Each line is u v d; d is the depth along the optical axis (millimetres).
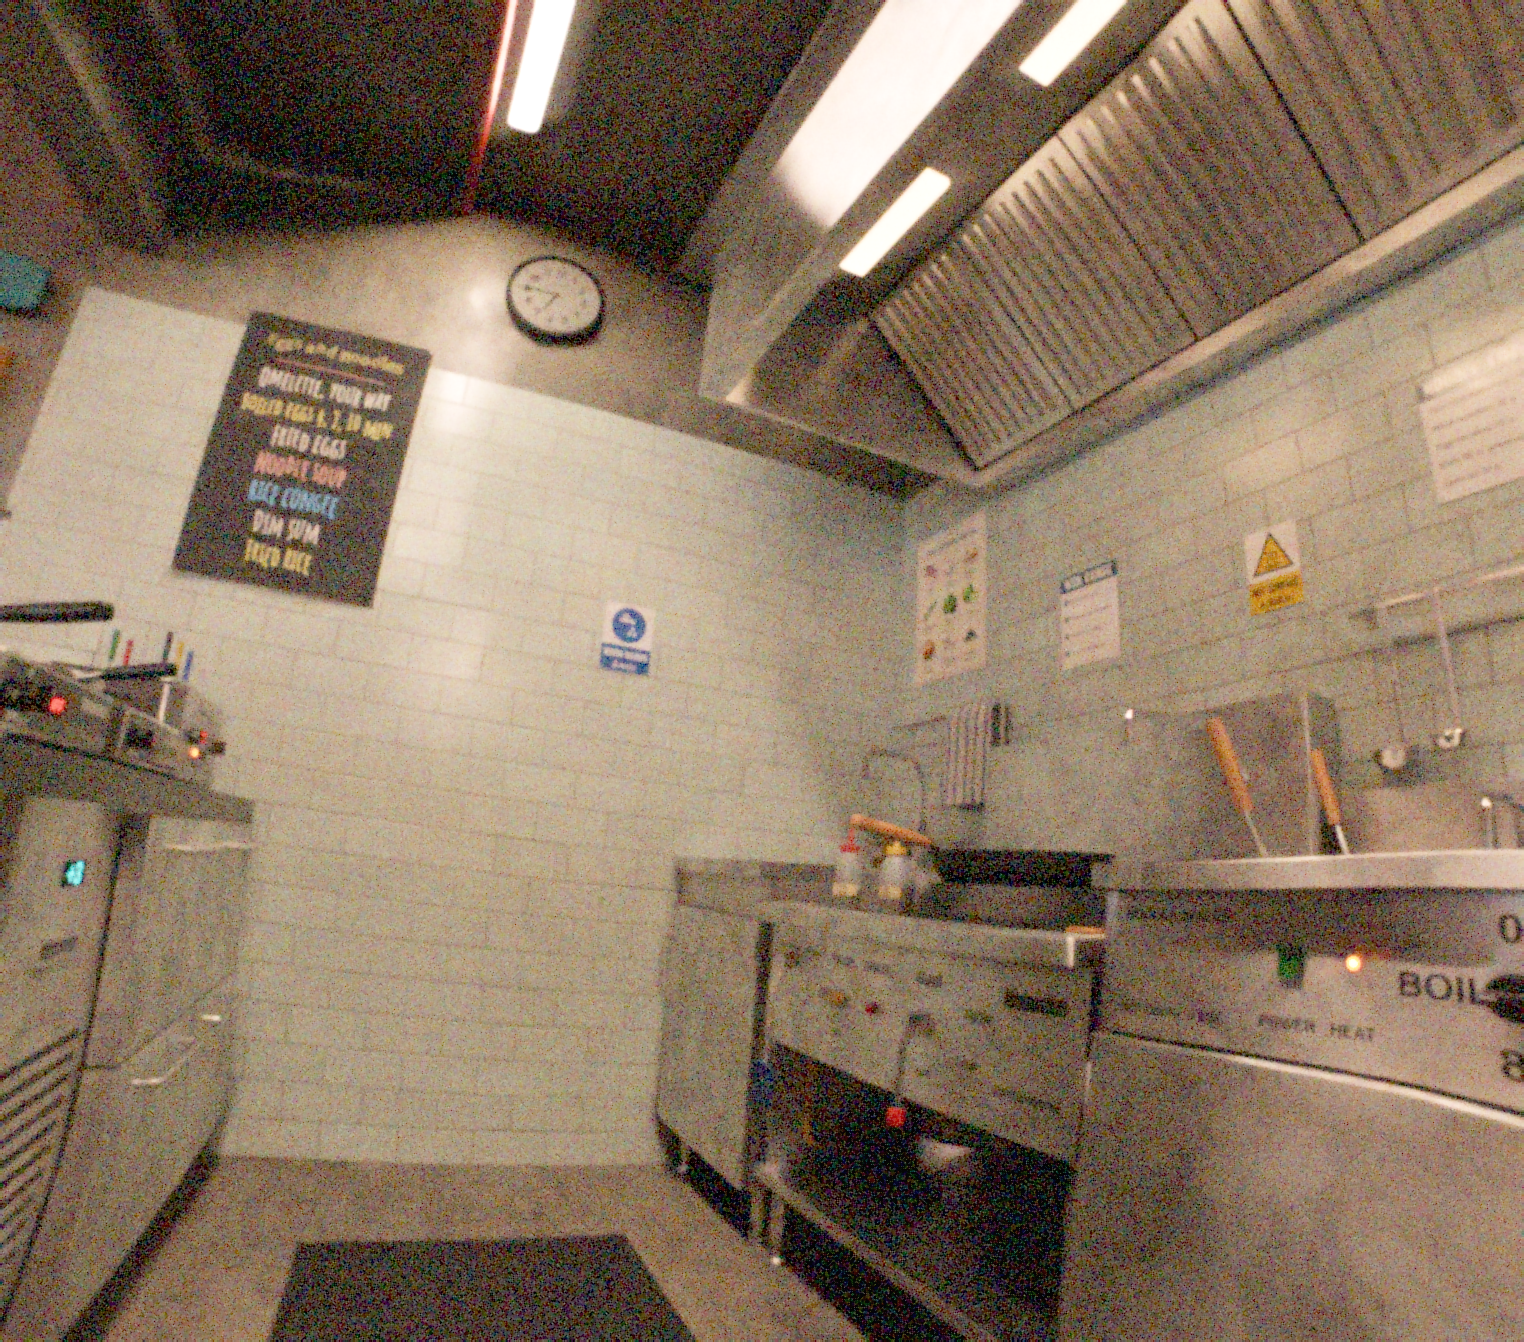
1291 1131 626
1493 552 1097
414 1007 1907
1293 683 1424
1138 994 854
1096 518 2008
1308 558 1425
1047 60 1177
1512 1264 481
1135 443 1908
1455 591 1103
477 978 1993
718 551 2526
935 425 2326
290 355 2019
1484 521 1115
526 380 2341
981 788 2147
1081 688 1974
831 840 2522
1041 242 1742
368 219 2189
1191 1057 746
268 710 1877
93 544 1731
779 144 2028
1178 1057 761
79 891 833
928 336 2178
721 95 1980
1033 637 2170
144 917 974
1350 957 635
